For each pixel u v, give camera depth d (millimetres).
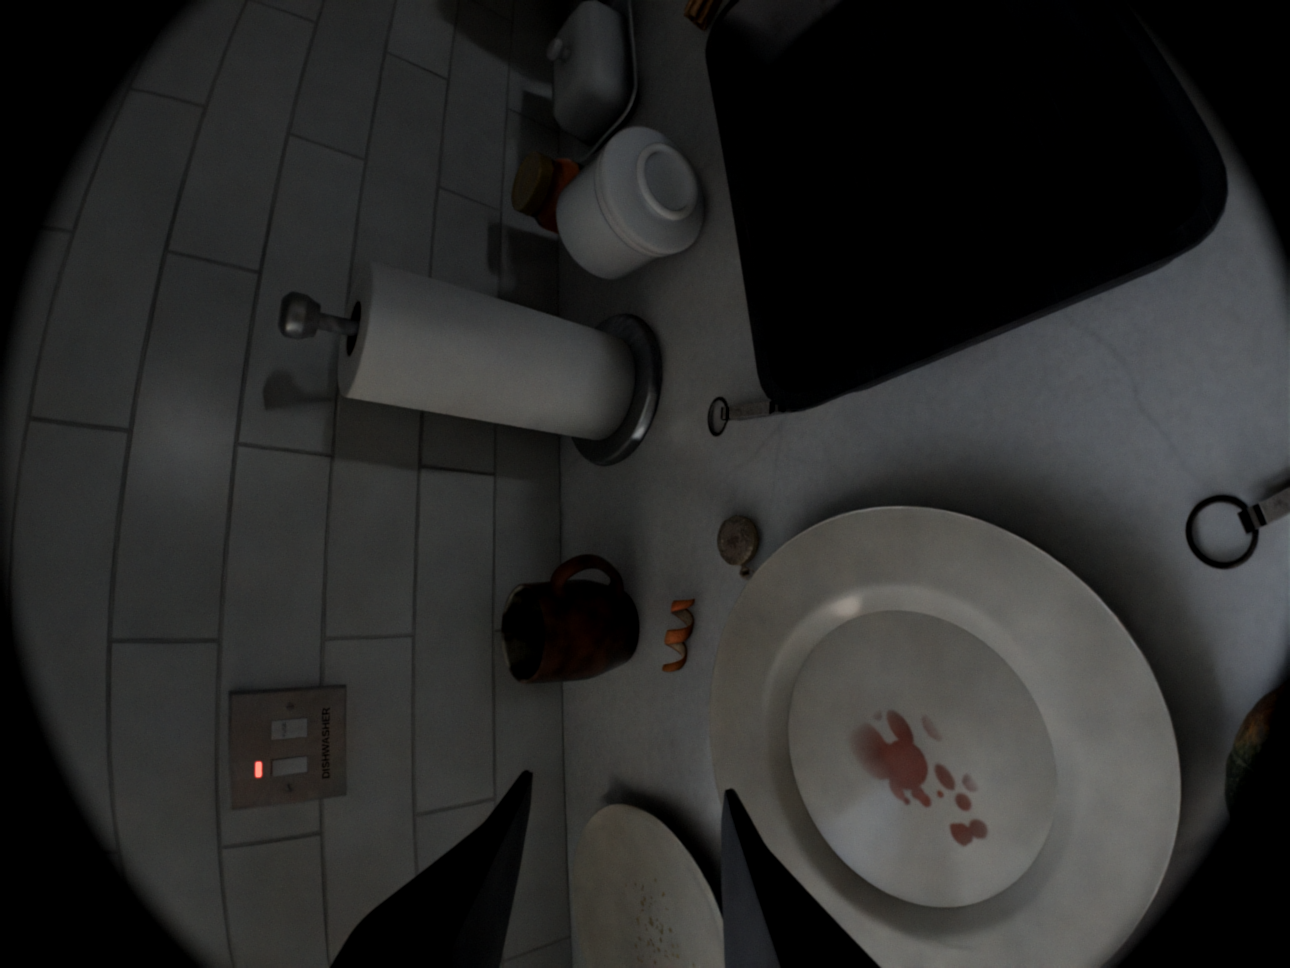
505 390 448
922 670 303
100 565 358
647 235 444
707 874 408
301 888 397
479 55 659
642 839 452
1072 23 265
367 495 493
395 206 557
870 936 291
